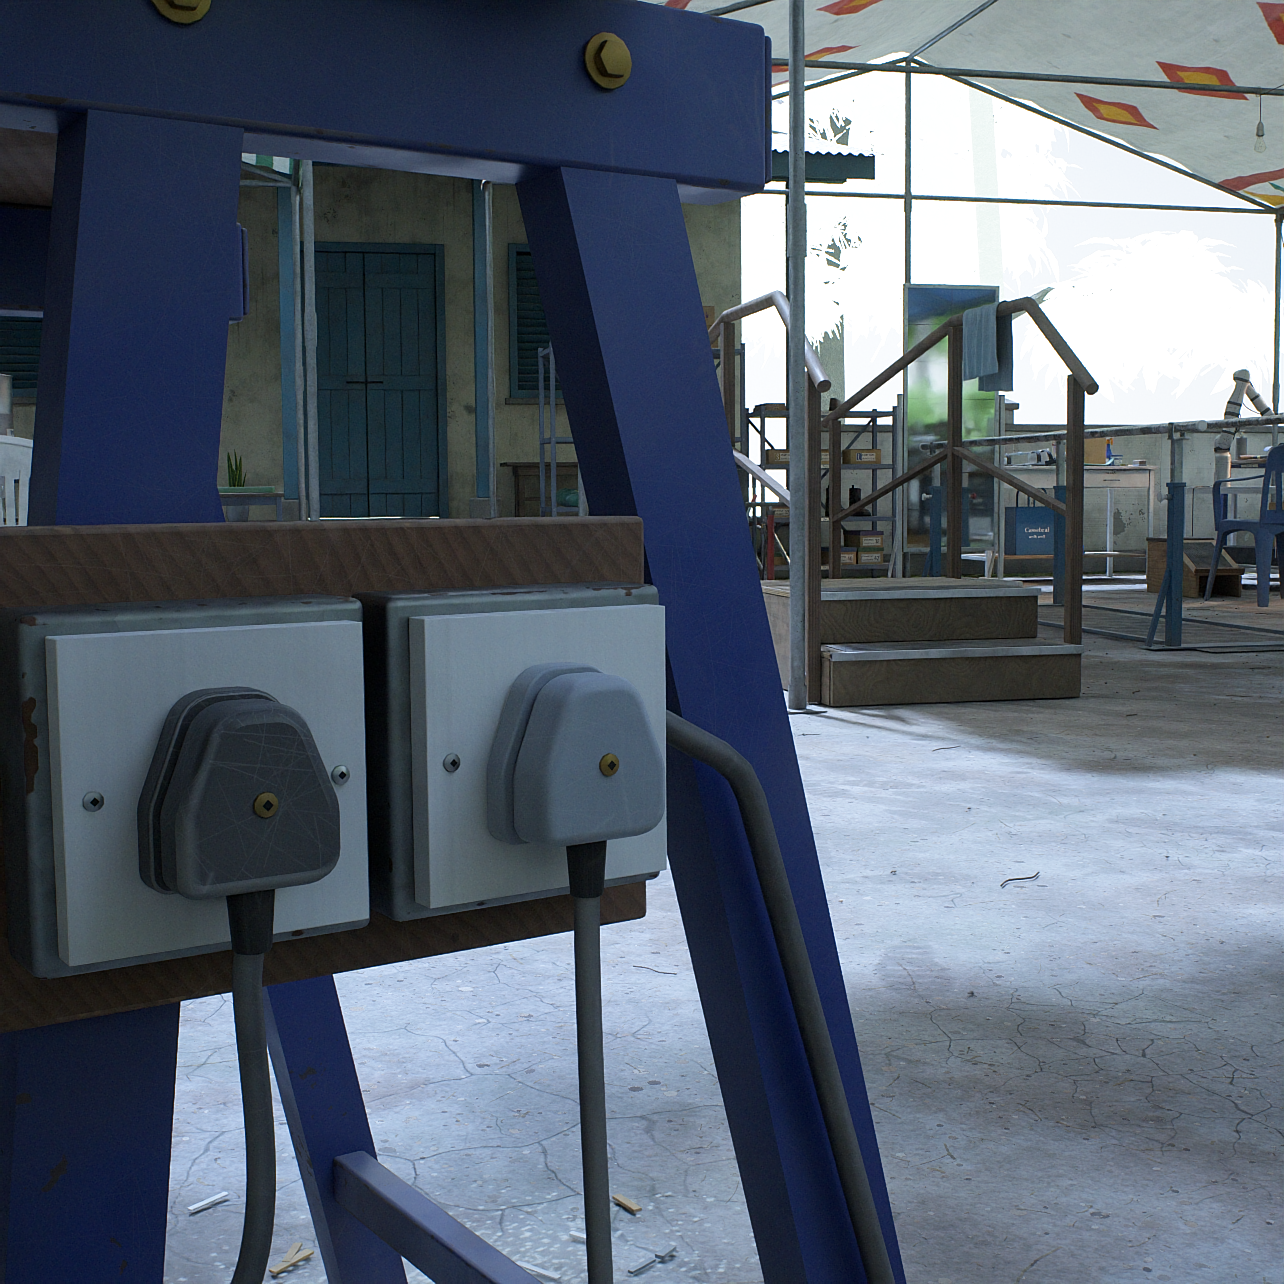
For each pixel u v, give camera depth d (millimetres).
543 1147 1509
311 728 406
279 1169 1462
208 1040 1813
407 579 458
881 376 6270
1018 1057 1738
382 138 471
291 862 376
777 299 4864
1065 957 2112
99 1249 434
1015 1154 1482
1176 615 6205
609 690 423
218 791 365
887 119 22932
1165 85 8021
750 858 556
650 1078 1687
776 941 553
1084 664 5714
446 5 480
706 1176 1442
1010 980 2015
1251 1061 1715
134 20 429
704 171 536
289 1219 1359
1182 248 26250
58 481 423
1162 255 26200
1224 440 10367
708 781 545
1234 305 26633
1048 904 2386
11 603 398
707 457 541
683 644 538
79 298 425
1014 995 1954
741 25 541
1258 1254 1278
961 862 2665
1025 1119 1565
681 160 531
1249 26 8925
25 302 867
